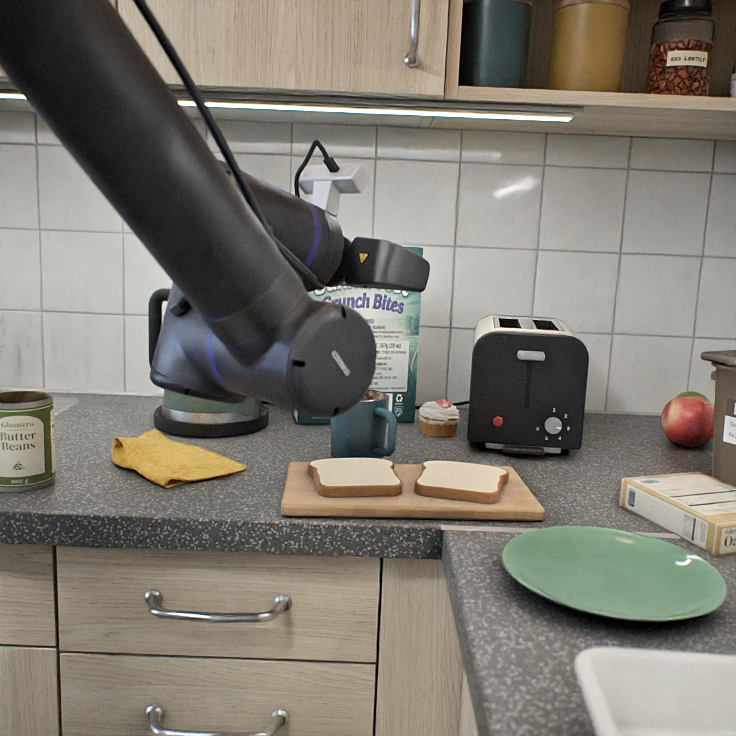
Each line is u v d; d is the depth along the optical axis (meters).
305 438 1.188
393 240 1.400
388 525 0.848
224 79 1.041
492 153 1.374
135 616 0.904
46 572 0.895
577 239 1.400
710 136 1.326
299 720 0.927
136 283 1.412
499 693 0.544
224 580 0.897
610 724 0.434
